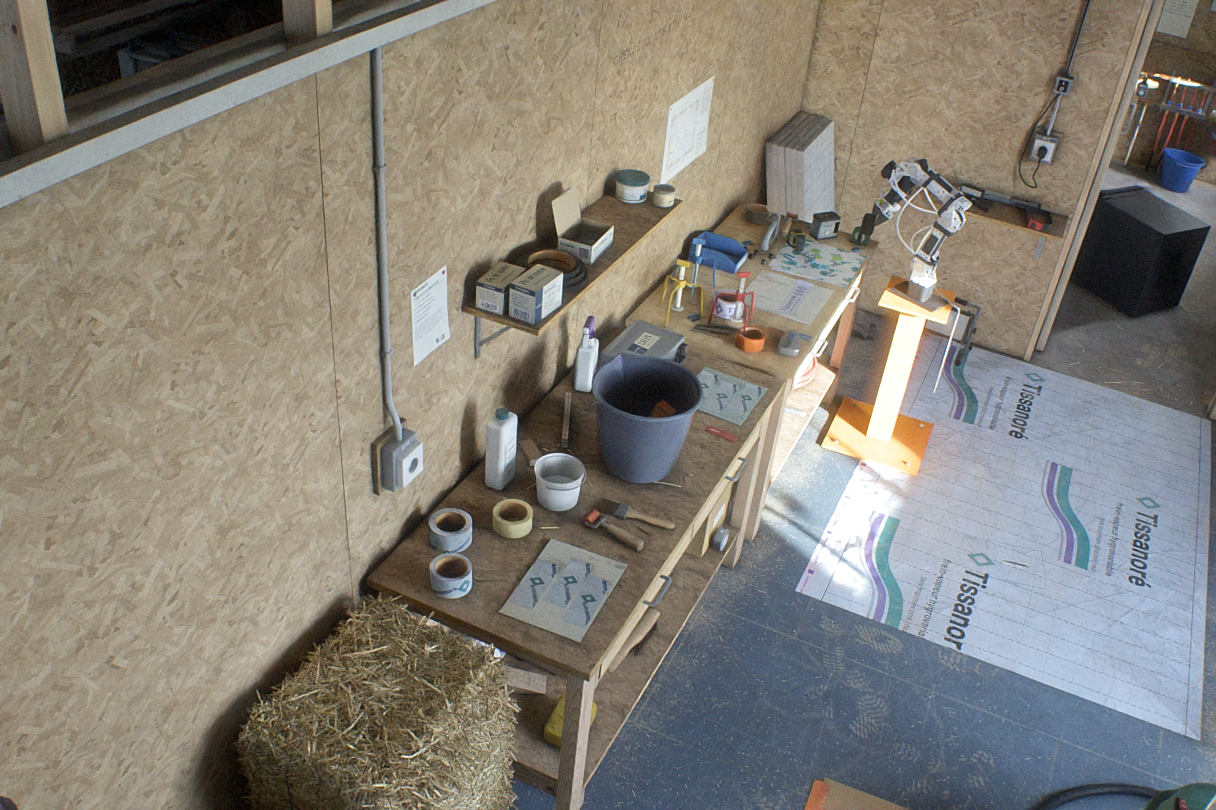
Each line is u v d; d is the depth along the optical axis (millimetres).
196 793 2307
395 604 2735
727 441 3276
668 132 3654
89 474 1718
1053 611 3925
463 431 2962
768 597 3875
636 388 3157
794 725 3415
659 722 3384
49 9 4715
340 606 2643
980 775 3303
